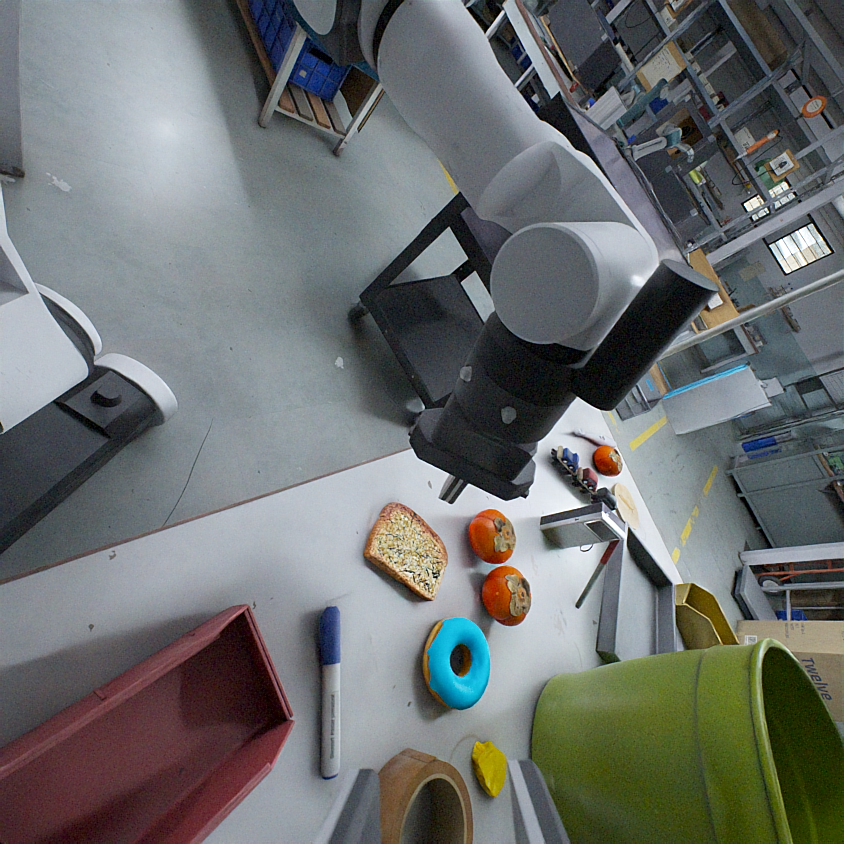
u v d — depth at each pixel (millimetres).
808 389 6051
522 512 712
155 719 305
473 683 467
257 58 1984
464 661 499
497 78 248
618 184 1071
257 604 383
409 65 257
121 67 1436
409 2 252
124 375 883
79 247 1109
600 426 1088
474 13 5862
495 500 676
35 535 837
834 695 2682
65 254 1079
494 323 284
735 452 5909
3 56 853
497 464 344
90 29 1414
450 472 364
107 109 1333
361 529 488
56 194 1125
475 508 636
